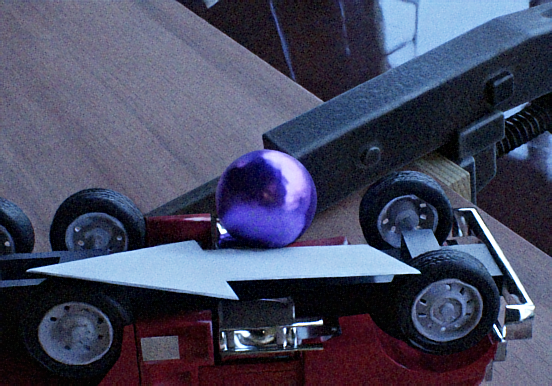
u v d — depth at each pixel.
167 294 0.387
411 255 0.393
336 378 0.371
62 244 0.424
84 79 0.733
